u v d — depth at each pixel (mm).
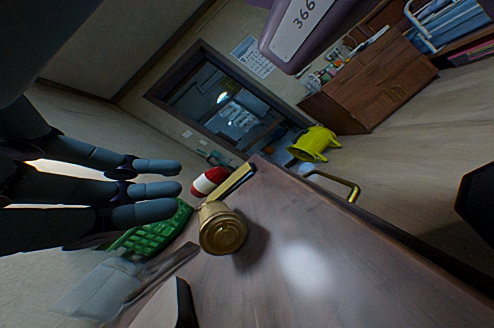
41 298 222
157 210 59
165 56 1418
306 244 81
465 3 907
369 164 1014
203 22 1382
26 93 718
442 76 1203
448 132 796
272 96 1562
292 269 76
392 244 55
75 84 1100
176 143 1538
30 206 317
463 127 760
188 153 1457
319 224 86
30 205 319
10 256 241
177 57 1427
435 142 803
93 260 297
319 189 134
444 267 52
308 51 159
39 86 871
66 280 252
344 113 1236
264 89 1541
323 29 135
